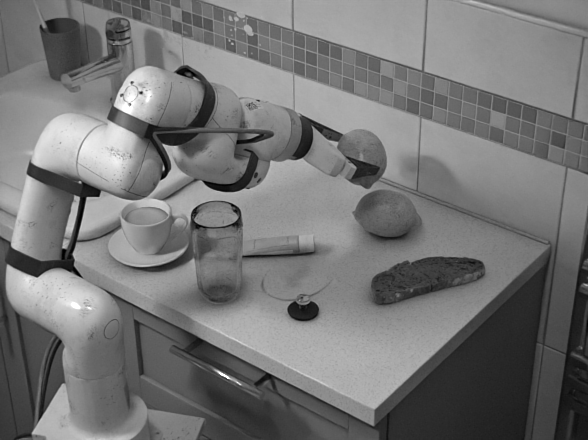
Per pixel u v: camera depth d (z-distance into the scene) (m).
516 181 1.861
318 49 1.994
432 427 1.749
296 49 2.025
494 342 1.830
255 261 1.841
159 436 1.712
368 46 1.925
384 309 1.739
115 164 1.470
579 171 1.783
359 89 1.977
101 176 1.485
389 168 2.013
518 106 1.797
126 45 2.148
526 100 1.783
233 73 2.145
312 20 1.974
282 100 2.099
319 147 1.728
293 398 1.698
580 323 1.808
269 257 1.849
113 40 2.138
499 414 1.954
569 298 1.898
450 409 1.780
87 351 1.527
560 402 1.904
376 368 1.631
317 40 1.988
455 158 1.916
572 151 1.773
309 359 1.648
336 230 1.909
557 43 1.708
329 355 1.655
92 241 1.890
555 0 1.691
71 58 2.271
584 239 1.736
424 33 1.846
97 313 1.512
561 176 1.805
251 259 1.845
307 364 1.639
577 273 1.866
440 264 1.809
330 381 1.610
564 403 1.873
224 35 2.118
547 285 1.913
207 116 1.540
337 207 1.964
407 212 1.853
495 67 1.791
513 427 2.029
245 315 1.730
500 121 1.830
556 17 1.702
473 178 1.911
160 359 1.879
